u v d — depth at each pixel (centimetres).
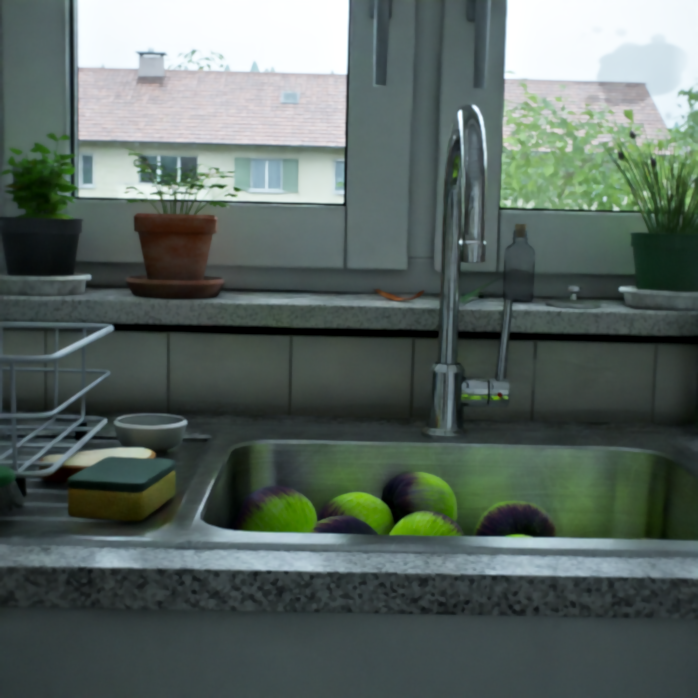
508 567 82.0
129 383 140.8
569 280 159.3
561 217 156.1
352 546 85.3
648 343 141.4
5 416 96.9
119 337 140.1
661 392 142.1
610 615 80.8
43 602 79.9
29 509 96.0
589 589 80.5
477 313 138.5
